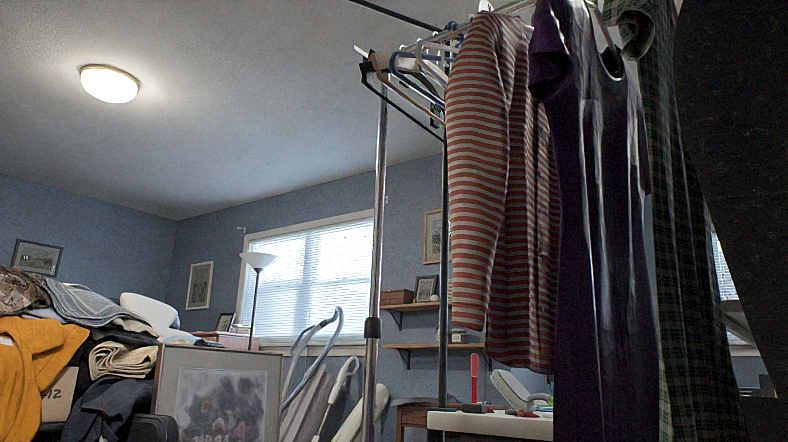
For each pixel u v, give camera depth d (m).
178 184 4.952
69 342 2.254
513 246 0.934
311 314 4.499
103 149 4.260
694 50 0.668
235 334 4.506
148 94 3.404
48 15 2.709
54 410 2.192
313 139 3.922
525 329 0.885
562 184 0.819
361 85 3.191
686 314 0.769
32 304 2.227
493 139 0.864
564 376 0.737
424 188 4.066
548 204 1.074
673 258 0.731
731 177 0.617
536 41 0.811
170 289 5.847
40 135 4.063
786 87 0.610
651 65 0.787
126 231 5.646
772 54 0.628
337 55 2.912
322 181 4.729
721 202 0.618
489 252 0.812
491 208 0.835
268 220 5.113
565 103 0.858
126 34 2.823
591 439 0.731
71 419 2.117
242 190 5.038
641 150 1.164
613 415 0.845
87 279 5.295
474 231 0.812
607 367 0.851
